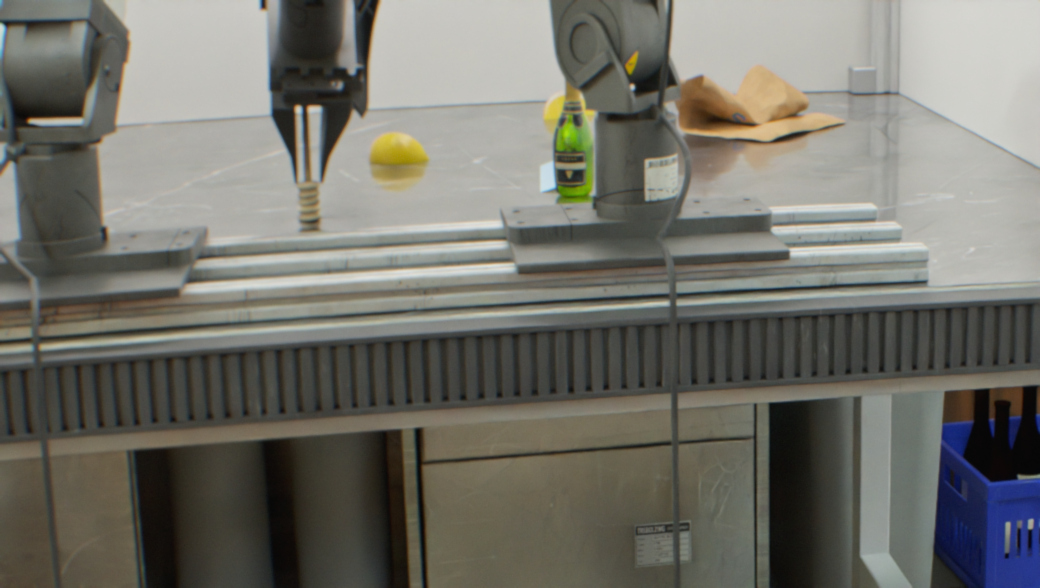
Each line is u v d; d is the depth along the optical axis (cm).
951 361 128.6
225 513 237.3
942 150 184.2
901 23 219.9
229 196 161.5
